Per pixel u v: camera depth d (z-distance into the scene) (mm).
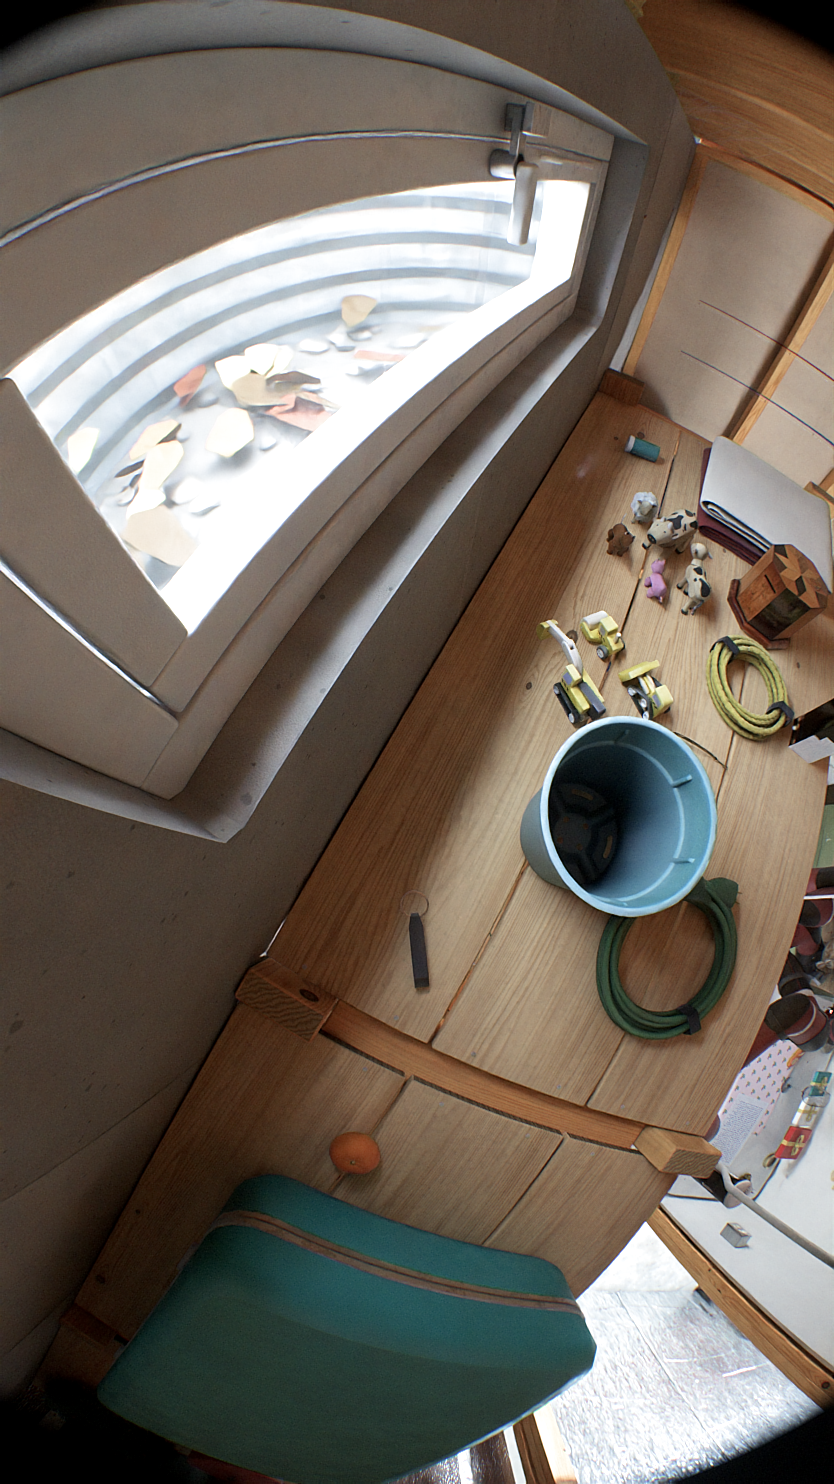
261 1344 130
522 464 471
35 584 109
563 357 422
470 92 79
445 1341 148
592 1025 415
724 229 594
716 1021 408
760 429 1130
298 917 452
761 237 545
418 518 321
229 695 255
